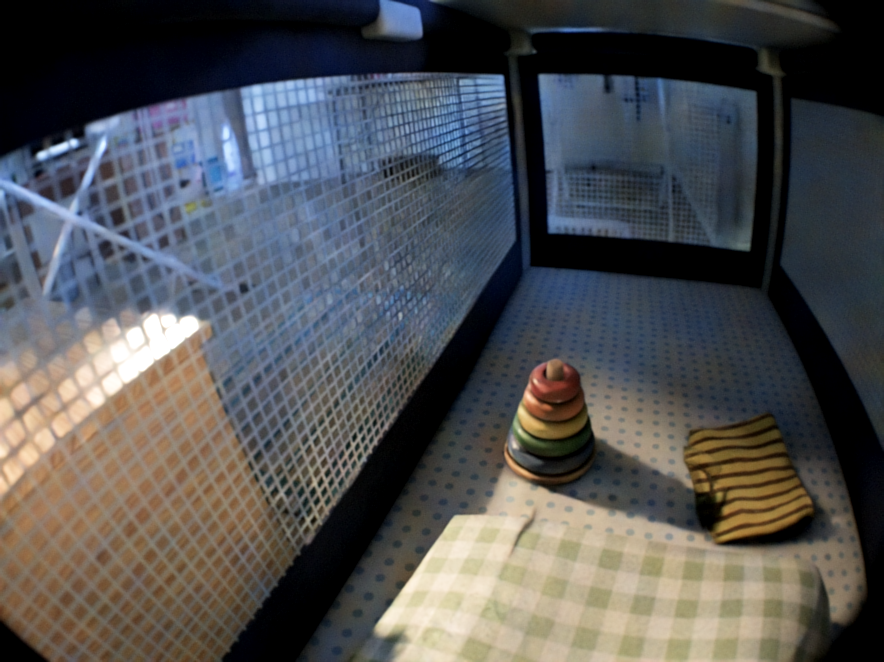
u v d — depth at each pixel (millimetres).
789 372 602
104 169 2270
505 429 613
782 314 757
